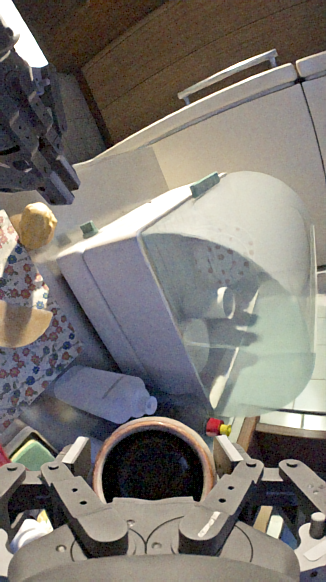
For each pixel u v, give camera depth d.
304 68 0.538
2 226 0.377
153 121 1.499
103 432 0.500
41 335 0.418
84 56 1.341
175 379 0.455
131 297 0.388
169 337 0.396
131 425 0.134
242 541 0.055
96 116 1.642
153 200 0.654
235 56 1.075
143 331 0.421
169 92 1.348
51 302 0.441
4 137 0.135
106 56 1.364
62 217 0.475
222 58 1.110
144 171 0.702
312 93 0.567
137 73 1.356
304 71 0.543
